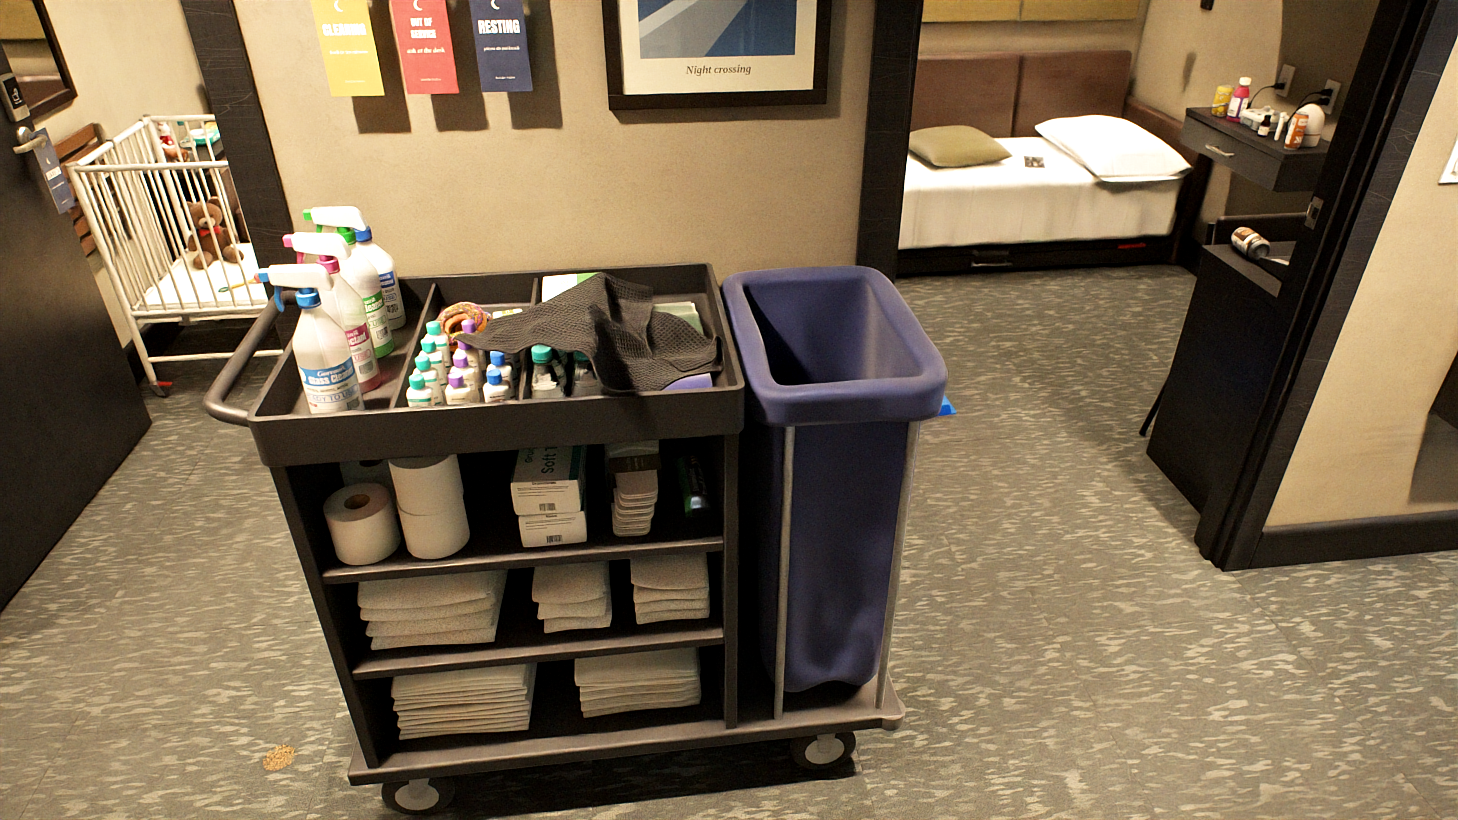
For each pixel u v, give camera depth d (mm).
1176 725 2214
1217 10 4174
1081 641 2441
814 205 1927
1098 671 2354
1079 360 3732
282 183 1758
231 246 3738
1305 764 2123
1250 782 2082
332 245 1477
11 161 2618
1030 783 2077
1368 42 2023
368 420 1426
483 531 1693
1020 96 4740
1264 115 3669
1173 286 4342
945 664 2371
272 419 1403
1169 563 2702
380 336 1689
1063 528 2835
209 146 3577
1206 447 2839
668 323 1757
